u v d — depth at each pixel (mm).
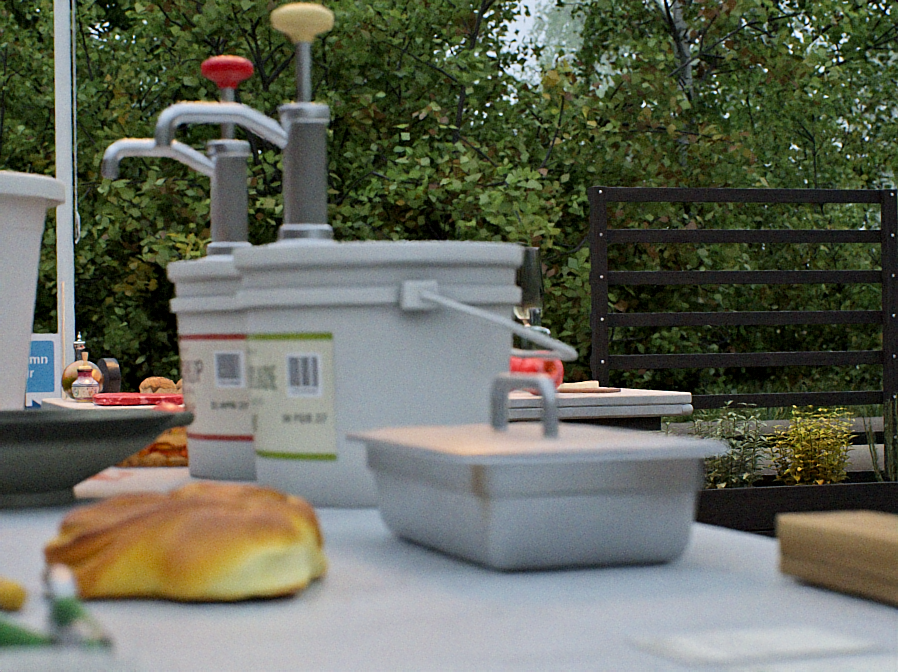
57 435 1457
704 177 17124
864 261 18579
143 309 16971
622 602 947
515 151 17596
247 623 896
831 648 796
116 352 15748
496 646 821
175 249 16326
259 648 824
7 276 1851
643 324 5962
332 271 1462
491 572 1072
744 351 19346
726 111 18023
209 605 957
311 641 841
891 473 5961
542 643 827
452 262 1470
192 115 1516
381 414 1465
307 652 812
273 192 17008
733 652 790
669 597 963
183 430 1960
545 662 780
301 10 1524
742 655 782
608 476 1065
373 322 1460
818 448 5849
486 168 16426
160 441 1957
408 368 1466
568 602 950
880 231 6206
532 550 1060
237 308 1747
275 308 1491
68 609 778
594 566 1086
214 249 1814
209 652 816
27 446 1454
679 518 1084
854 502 5698
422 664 779
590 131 16109
